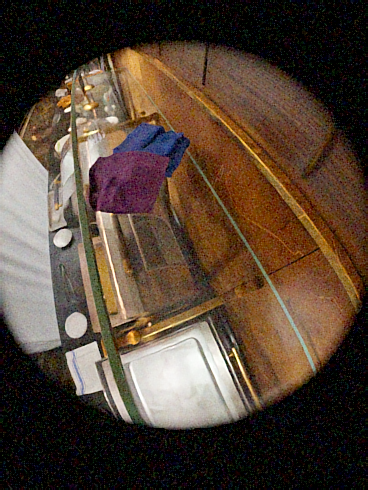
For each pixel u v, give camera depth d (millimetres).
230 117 229
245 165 274
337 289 181
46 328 752
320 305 216
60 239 1022
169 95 456
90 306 641
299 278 244
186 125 433
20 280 724
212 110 238
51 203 1152
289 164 170
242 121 210
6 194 796
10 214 799
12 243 755
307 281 229
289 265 258
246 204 315
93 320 619
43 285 879
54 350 1479
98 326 609
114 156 349
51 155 1398
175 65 305
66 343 774
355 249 129
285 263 266
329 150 123
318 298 216
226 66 187
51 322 820
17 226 836
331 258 143
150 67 499
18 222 856
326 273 192
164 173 325
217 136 318
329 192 139
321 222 153
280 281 295
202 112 332
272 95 151
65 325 789
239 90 189
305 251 216
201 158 428
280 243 262
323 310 212
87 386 673
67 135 1437
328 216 148
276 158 184
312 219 154
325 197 144
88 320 824
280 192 179
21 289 711
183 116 428
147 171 321
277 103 150
